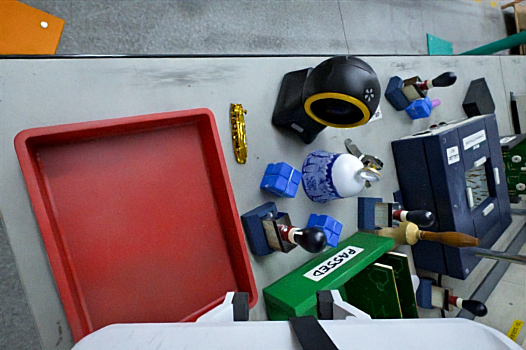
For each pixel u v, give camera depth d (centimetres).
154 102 31.9
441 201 53.6
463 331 12.2
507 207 70.6
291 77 41.0
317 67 35.6
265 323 13.5
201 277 33.4
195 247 33.2
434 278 66.7
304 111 39.8
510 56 114.7
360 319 14.6
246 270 32.7
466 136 58.4
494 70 101.9
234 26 142.7
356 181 39.8
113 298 28.1
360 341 11.9
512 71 115.0
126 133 29.7
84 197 27.2
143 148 30.6
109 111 29.2
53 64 26.7
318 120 39.3
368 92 32.3
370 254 41.4
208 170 34.7
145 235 30.1
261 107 40.6
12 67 25.0
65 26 101.1
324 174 41.0
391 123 60.2
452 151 53.9
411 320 13.3
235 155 37.6
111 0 110.4
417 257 60.6
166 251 31.3
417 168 55.9
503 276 91.3
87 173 27.4
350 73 31.9
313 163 43.1
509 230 100.2
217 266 34.7
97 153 28.0
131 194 29.6
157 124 30.7
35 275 25.0
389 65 61.2
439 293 59.1
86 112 28.0
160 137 31.7
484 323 74.5
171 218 31.8
